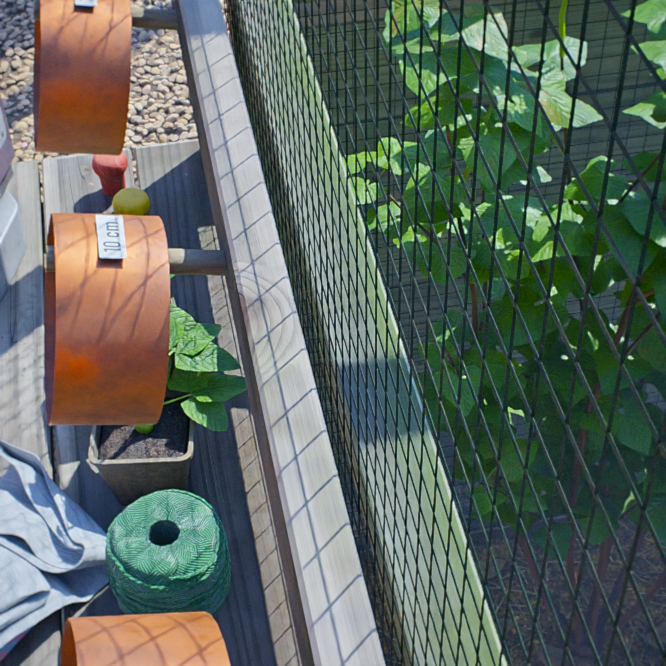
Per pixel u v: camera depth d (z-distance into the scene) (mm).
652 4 1045
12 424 1018
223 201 577
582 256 1214
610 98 1519
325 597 427
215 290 1123
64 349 565
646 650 1643
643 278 1156
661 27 1021
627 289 1159
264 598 898
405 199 1069
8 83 2783
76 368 570
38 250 1166
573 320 1202
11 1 3032
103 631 445
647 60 231
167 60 2831
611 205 1116
